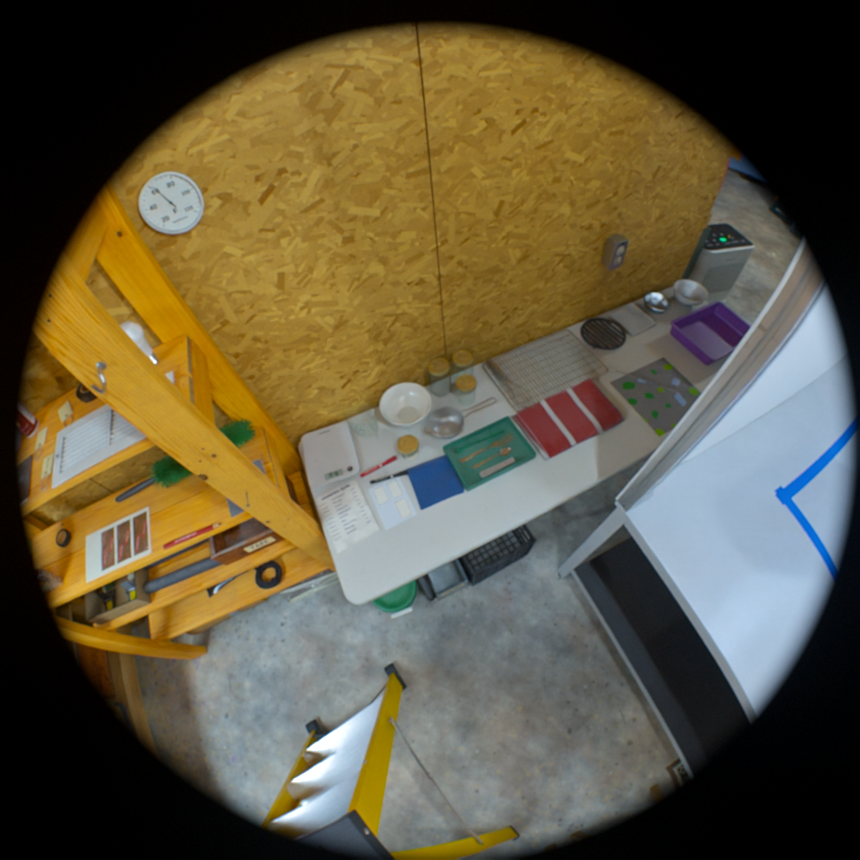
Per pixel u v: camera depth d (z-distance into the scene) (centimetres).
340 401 124.4
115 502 99.8
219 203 65.2
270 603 170.0
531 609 160.3
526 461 115.2
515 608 161.2
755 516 88.7
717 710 112.6
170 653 139.2
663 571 86.1
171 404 54.5
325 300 93.2
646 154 96.4
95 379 45.1
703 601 79.8
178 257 69.1
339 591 171.0
